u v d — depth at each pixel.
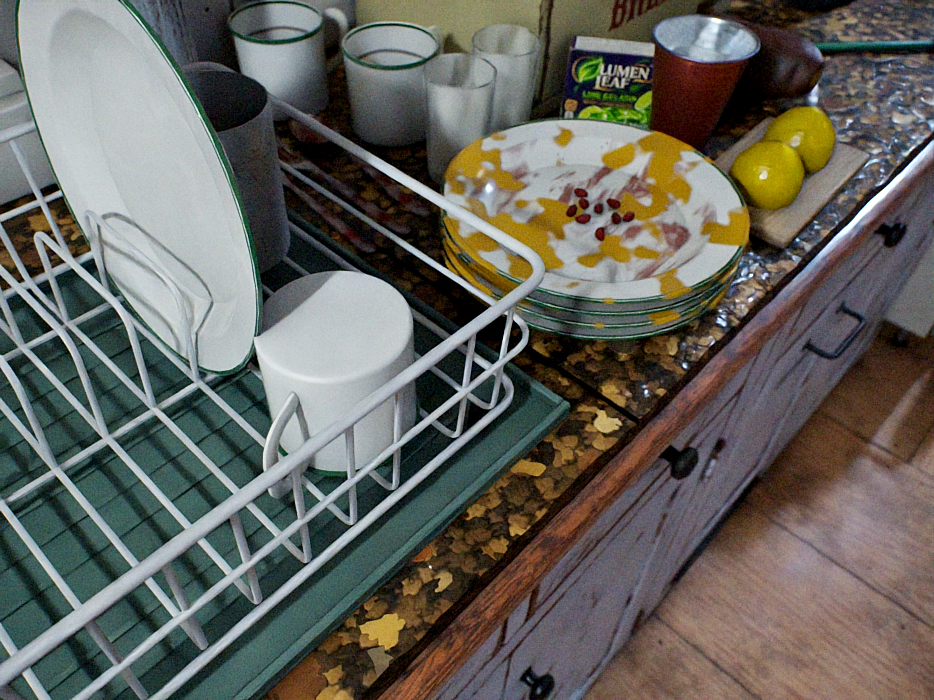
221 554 0.414
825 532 1.477
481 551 0.425
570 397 0.504
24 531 0.397
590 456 0.471
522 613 0.599
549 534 0.457
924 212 1.176
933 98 0.789
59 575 0.381
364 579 0.398
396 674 0.389
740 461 1.211
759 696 1.265
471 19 0.721
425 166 0.685
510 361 0.524
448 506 0.429
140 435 0.467
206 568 0.408
